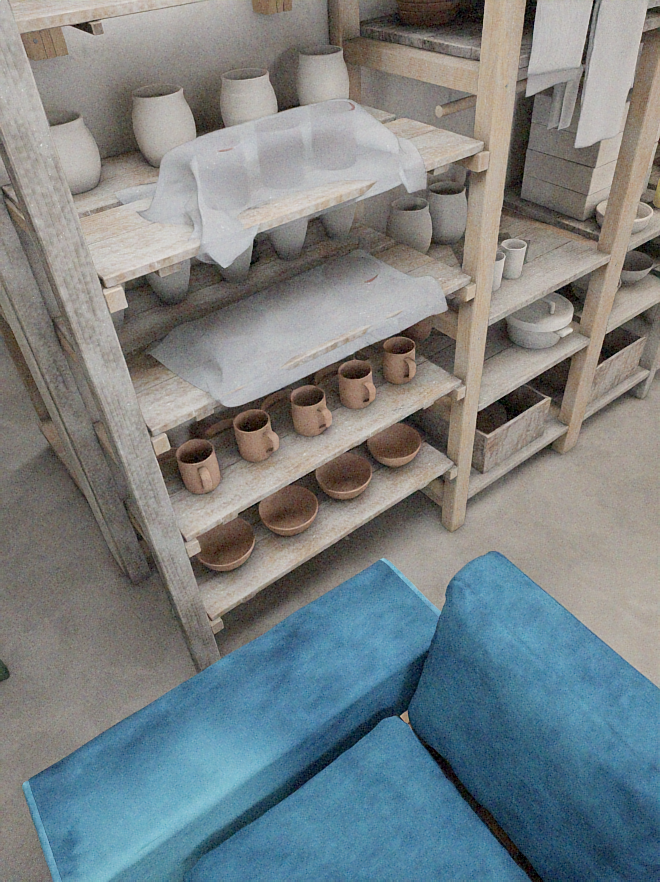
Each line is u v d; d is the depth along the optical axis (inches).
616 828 36.95
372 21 62.33
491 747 44.23
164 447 47.60
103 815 43.83
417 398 66.38
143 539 79.13
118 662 73.24
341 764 49.44
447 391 67.61
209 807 44.31
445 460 76.41
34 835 60.62
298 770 49.79
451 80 52.93
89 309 38.70
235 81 51.99
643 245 97.69
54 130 45.50
